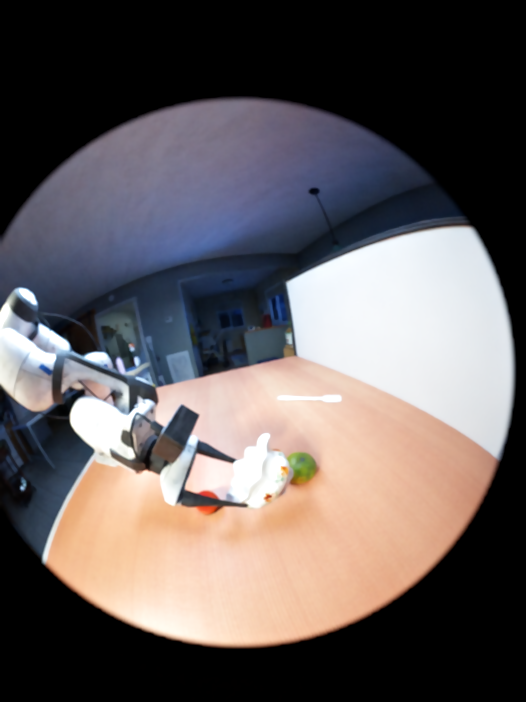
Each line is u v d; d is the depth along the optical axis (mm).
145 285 2367
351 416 459
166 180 503
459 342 138
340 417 474
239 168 527
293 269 3006
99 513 196
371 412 438
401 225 522
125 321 4192
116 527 176
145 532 188
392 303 385
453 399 174
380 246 317
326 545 136
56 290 1034
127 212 683
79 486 259
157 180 467
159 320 2608
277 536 185
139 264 1806
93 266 1198
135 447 166
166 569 110
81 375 195
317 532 169
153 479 354
